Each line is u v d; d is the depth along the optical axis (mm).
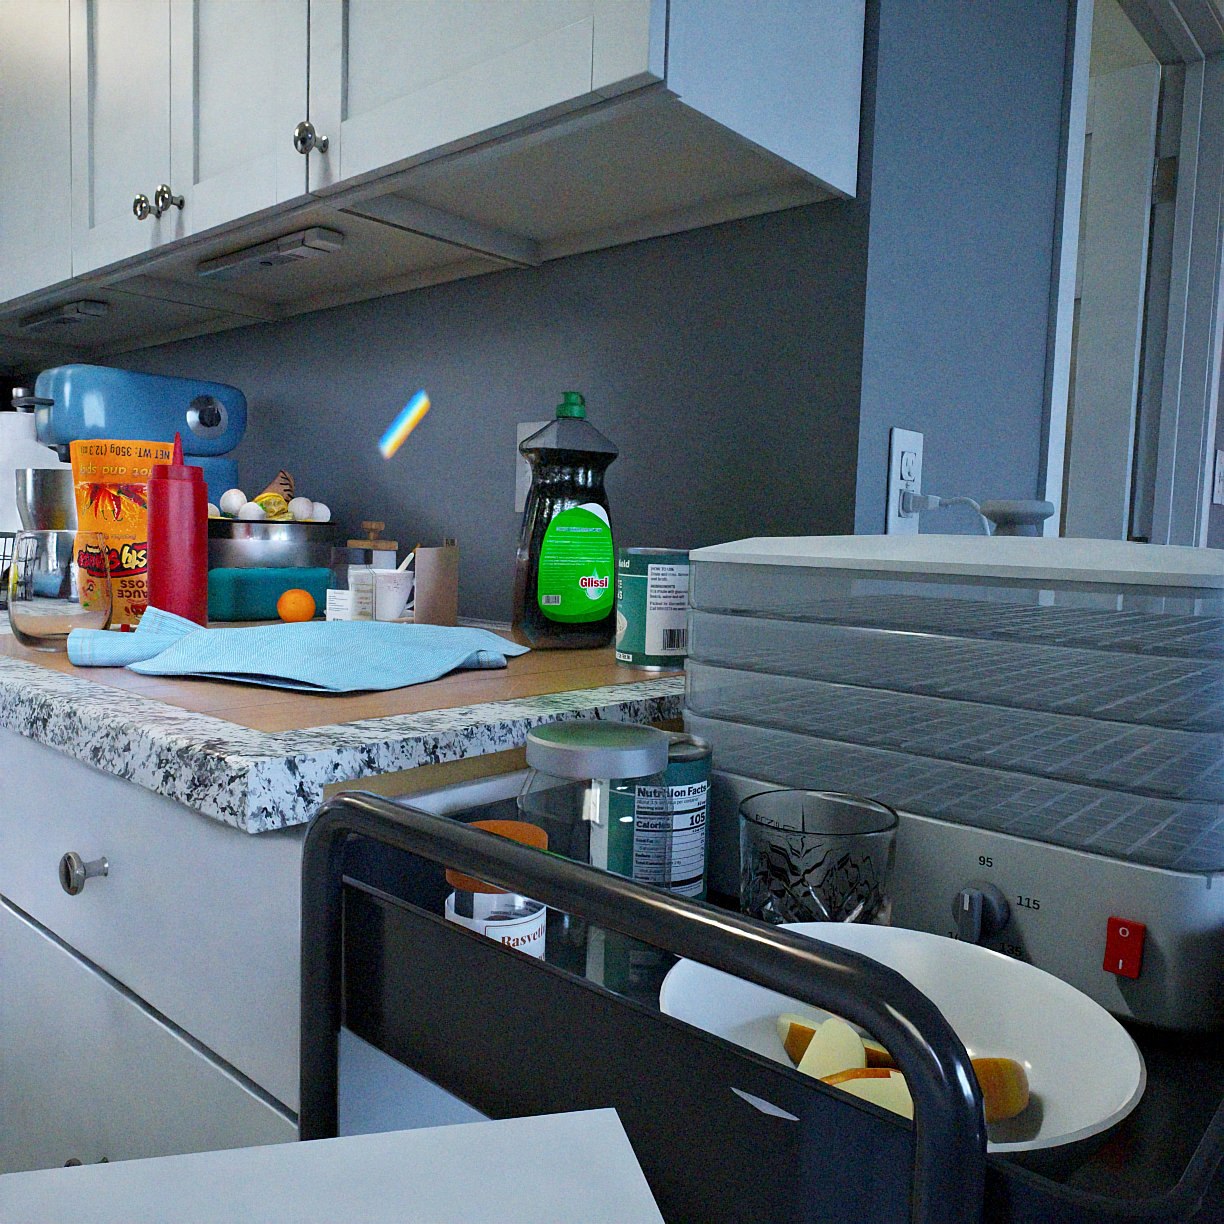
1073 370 2185
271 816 543
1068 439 2197
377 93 969
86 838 763
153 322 1861
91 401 1483
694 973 430
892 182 1006
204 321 1835
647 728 570
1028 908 524
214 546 1362
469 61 880
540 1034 392
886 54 978
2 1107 914
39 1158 855
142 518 1051
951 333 1135
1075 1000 408
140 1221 240
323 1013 466
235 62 1140
